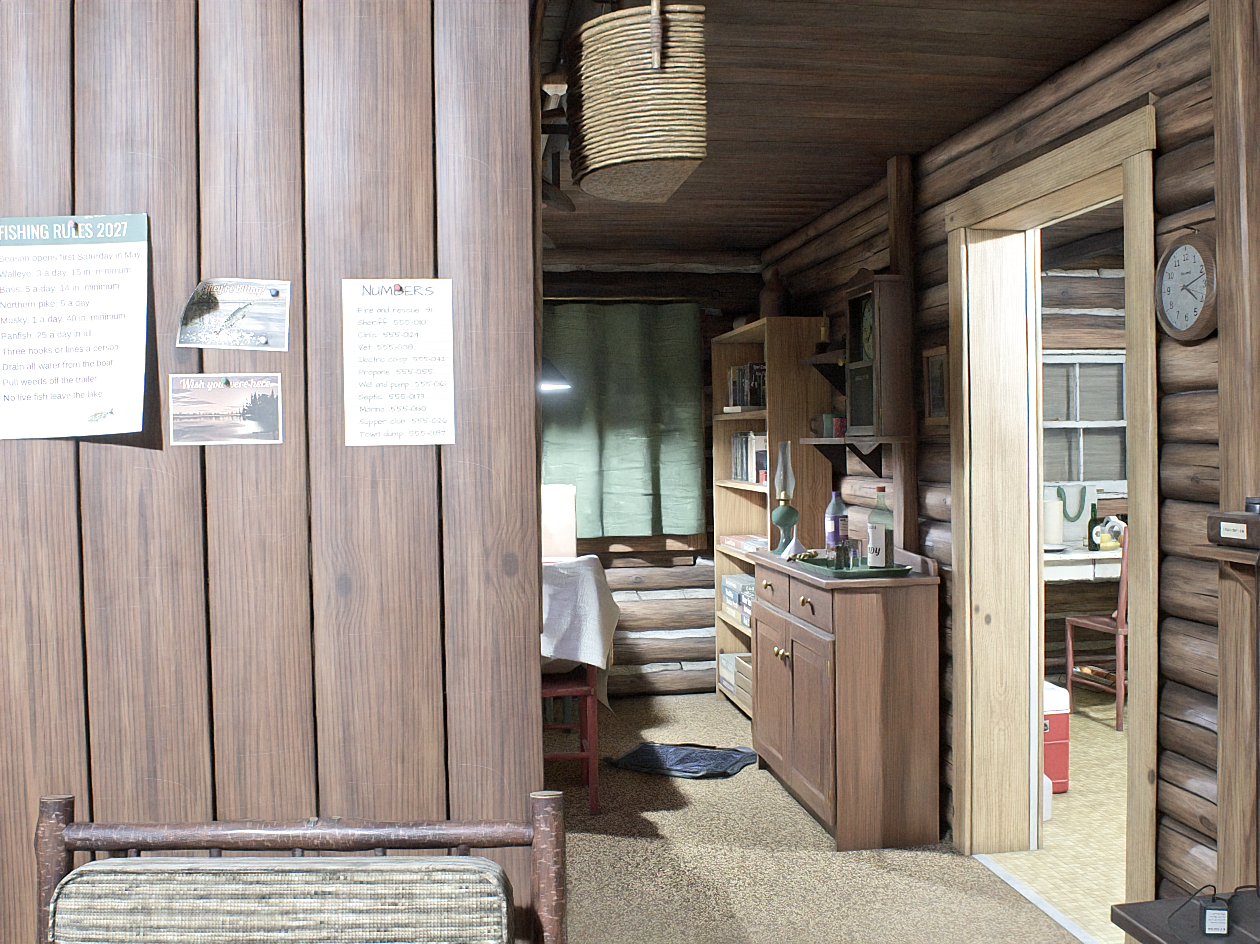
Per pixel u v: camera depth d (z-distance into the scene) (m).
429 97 1.562
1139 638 2.723
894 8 2.664
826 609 3.814
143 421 1.518
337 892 1.279
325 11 1.540
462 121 1.569
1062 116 3.097
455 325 1.573
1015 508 3.690
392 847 1.371
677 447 5.947
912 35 2.851
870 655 3.761
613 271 6.057
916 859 3.674
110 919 1.272
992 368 3.669
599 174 1.740
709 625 6.151
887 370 3.979
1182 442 2.677
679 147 1.654
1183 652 2.611
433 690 1.578
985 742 3.691
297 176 1.540
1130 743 2.765
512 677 1.594
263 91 1.531
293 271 1.542
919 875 3.537
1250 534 2.100
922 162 4.043
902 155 4.076
